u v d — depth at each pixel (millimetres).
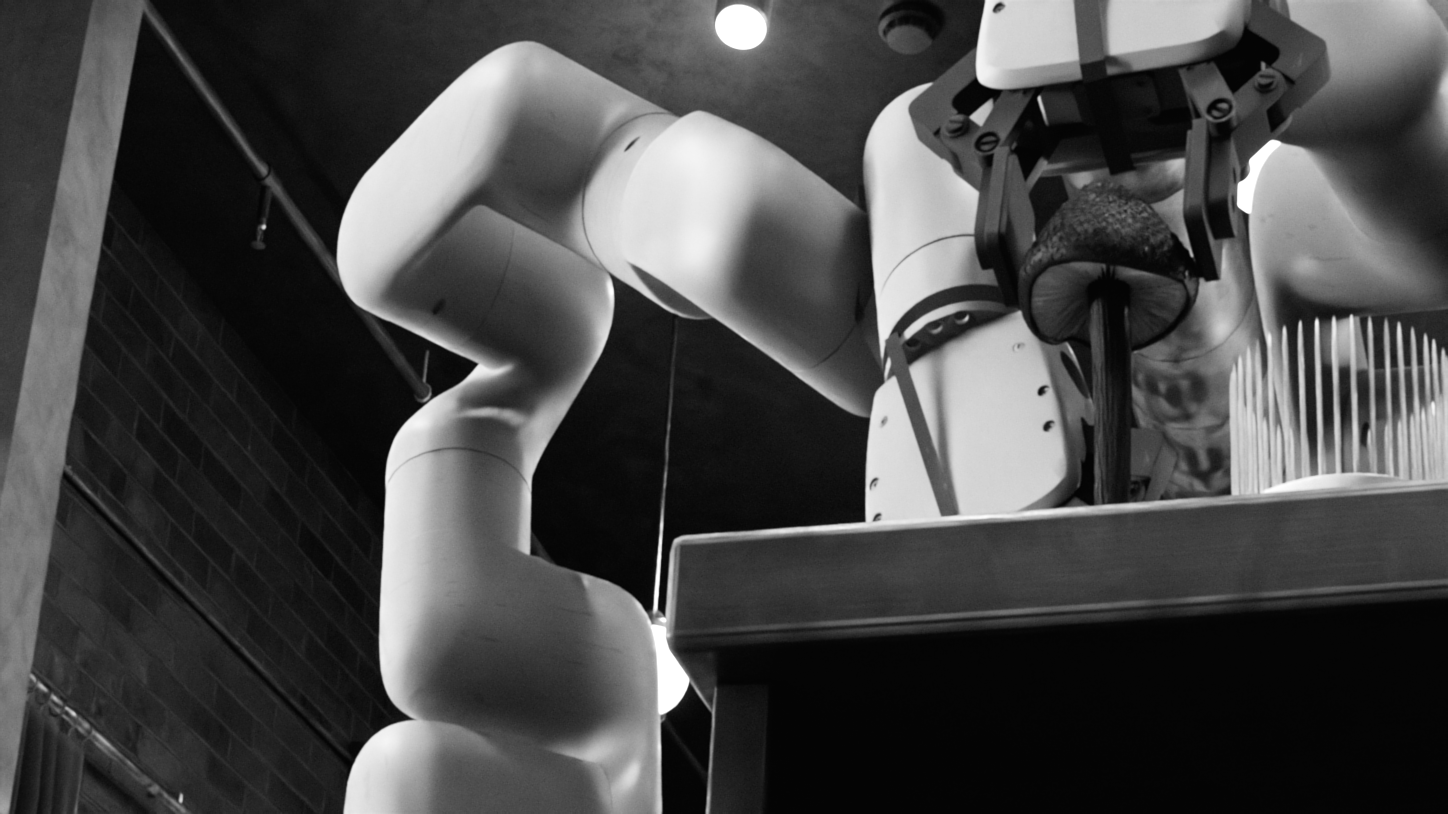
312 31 5543
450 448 1532
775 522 7279
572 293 1571
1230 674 811
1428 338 6225
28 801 5343
